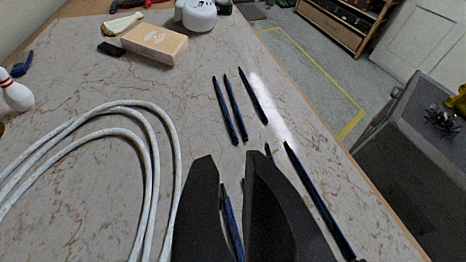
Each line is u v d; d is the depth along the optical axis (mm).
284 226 68
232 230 142
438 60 1426
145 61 302
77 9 406
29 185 138
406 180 527
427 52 1506
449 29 1345
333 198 177
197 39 388
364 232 155
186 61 321
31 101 192
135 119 214
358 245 147
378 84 1654
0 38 242
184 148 197
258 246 87
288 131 237
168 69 296
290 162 203
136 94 244
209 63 328
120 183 158
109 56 295
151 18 430
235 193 169
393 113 602
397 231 157
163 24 416
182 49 327
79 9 407
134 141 187
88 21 371
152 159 181
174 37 333
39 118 188
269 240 79
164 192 160
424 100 682
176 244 54
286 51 1885
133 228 135
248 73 323
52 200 136
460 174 428
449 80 1368
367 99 1451
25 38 291
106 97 230
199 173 92
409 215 520
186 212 66
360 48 1892
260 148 211
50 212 130
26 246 111
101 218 136
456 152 487
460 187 401
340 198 178
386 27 1937
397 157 550
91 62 276
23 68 228
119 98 233
